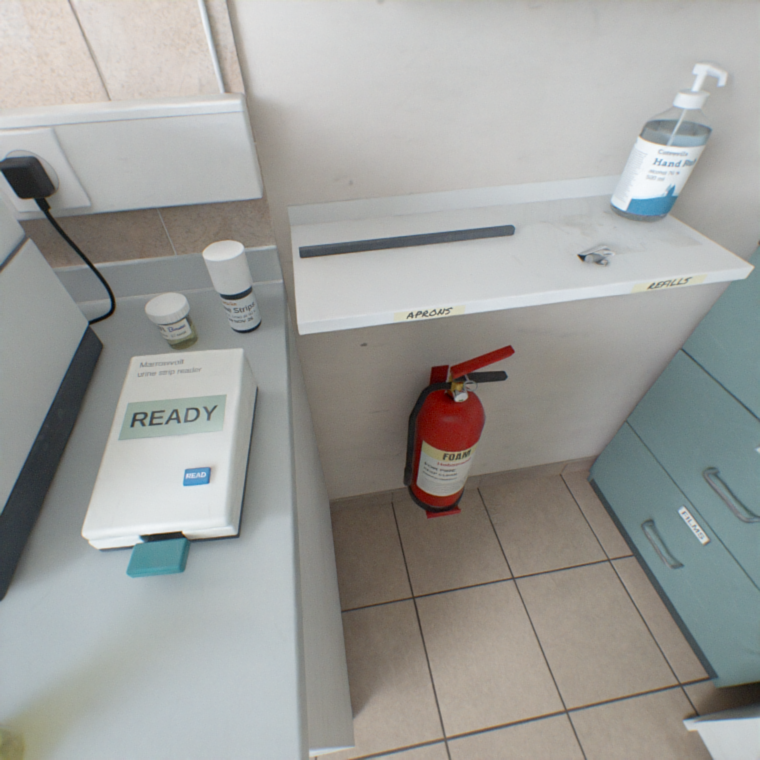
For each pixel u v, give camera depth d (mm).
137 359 412
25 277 399
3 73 418
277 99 479
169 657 293
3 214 383
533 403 1045
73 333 464
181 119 441
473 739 910
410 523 1266
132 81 440
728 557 862
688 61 522
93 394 479
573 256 509
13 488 344
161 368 405
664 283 476
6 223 385
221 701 274
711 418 856
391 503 1316
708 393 855
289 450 417
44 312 419
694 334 868
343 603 1112
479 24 459
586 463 1343
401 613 1091
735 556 846
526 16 461
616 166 610
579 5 462
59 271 571
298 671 286
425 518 1276
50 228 535
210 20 414
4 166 418
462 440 796
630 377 1031
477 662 1010
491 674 992
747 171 654
